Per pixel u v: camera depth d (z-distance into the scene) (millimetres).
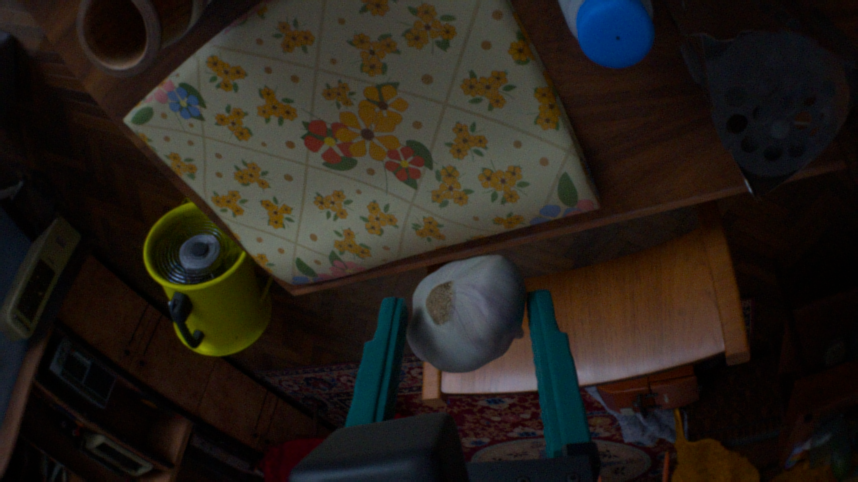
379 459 68
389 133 419
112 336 2036
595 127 387
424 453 67
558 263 1675
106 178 1671
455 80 371
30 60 1227
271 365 2675
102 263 2112
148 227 1868
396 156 437
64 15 341
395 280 1884
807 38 194
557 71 355
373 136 424
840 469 1166
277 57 374
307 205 500
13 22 1093
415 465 66
